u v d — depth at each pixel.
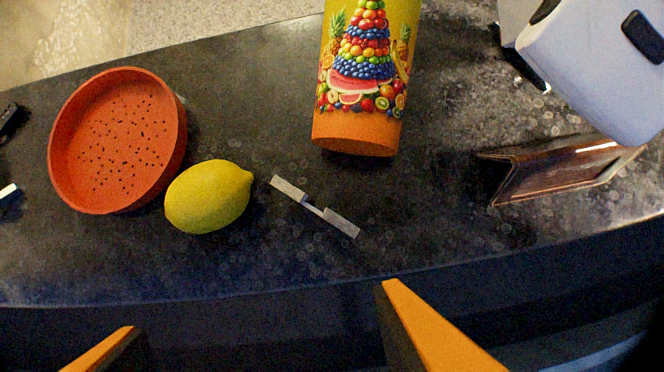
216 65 0.342
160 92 0.341
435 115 0.292
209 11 1.514
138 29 1.546
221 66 0.341
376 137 0.232
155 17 1.553
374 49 0.241
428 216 0.266
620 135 0.120
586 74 0.117
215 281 0.274
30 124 0.357
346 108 0.236
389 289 0.056
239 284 0.271
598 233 0.241
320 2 1.438
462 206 0.265
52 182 0.303
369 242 0.267
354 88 0.237
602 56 0.113
